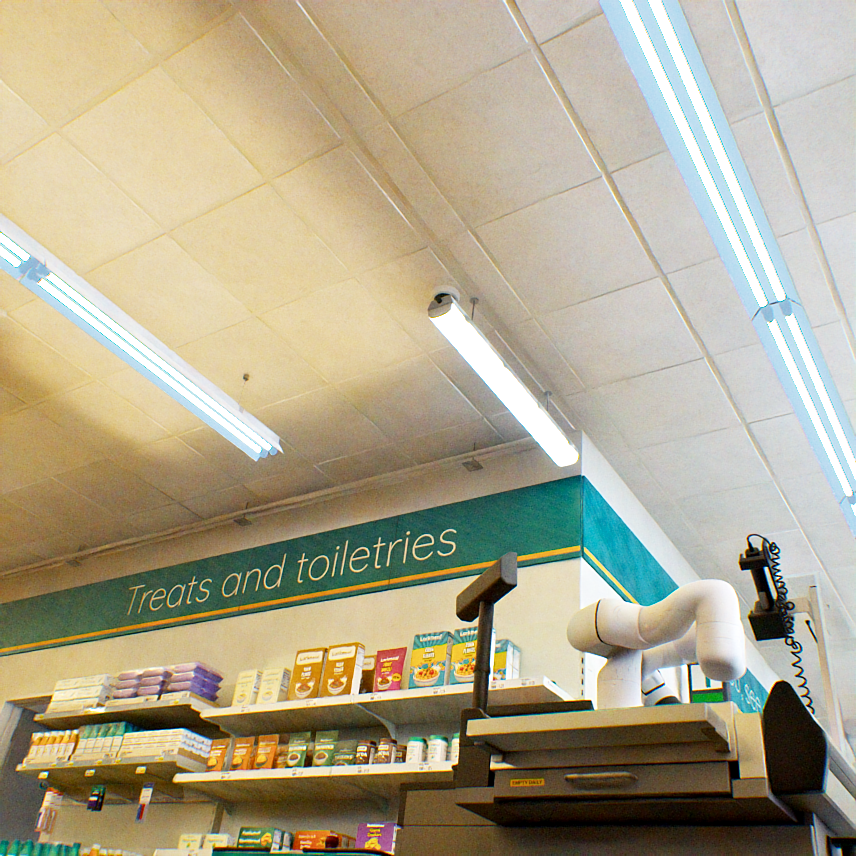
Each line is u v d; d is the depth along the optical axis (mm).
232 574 5717
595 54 2951
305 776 3961
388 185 3516
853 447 4089
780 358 3641
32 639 6618
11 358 4790
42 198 3781
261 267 3981
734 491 5074
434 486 5143
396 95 3166
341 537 5330
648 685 2055
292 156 3444
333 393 4723
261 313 4251
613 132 3193
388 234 3727
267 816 4522
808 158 3190
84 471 5754
